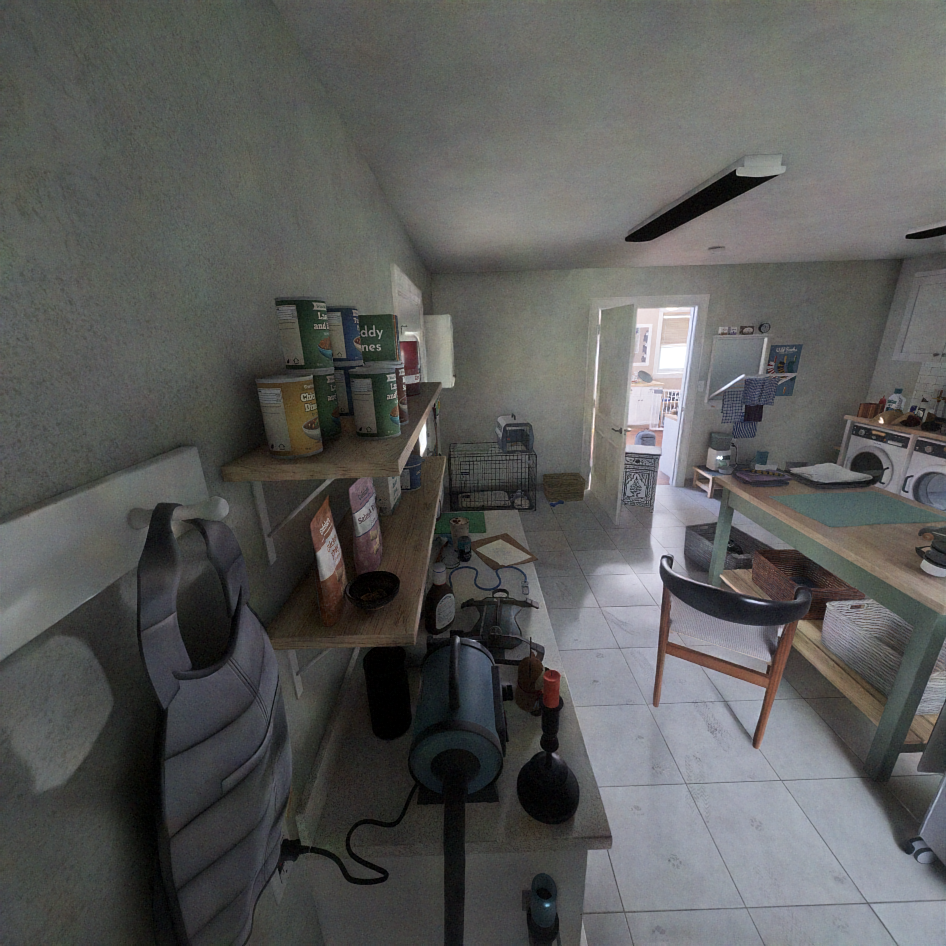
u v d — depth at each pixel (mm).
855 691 1927
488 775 839
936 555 1569
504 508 4595
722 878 1463
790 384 4724
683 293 4423
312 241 972
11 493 320
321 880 837
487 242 2969
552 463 4997
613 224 2576
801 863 1497
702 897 1416
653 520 4221
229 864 467
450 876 732
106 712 395
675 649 2008
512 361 4618
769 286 4414
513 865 831
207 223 576
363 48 943
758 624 1699
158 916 411
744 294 4435
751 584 2749
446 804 755
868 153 1617
